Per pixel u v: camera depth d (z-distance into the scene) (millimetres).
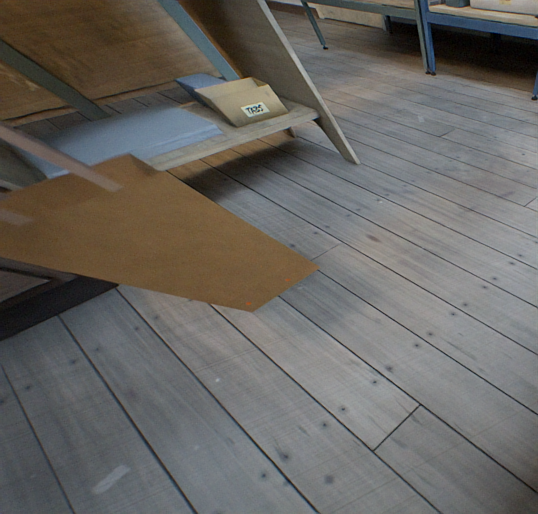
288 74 584
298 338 480
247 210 687
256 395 423
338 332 486
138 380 438
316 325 496
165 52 742
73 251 270
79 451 380
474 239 622
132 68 722
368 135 914
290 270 516
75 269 281
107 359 459
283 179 765
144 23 686
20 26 581
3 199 262
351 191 731
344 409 411
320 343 474
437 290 539
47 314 497
